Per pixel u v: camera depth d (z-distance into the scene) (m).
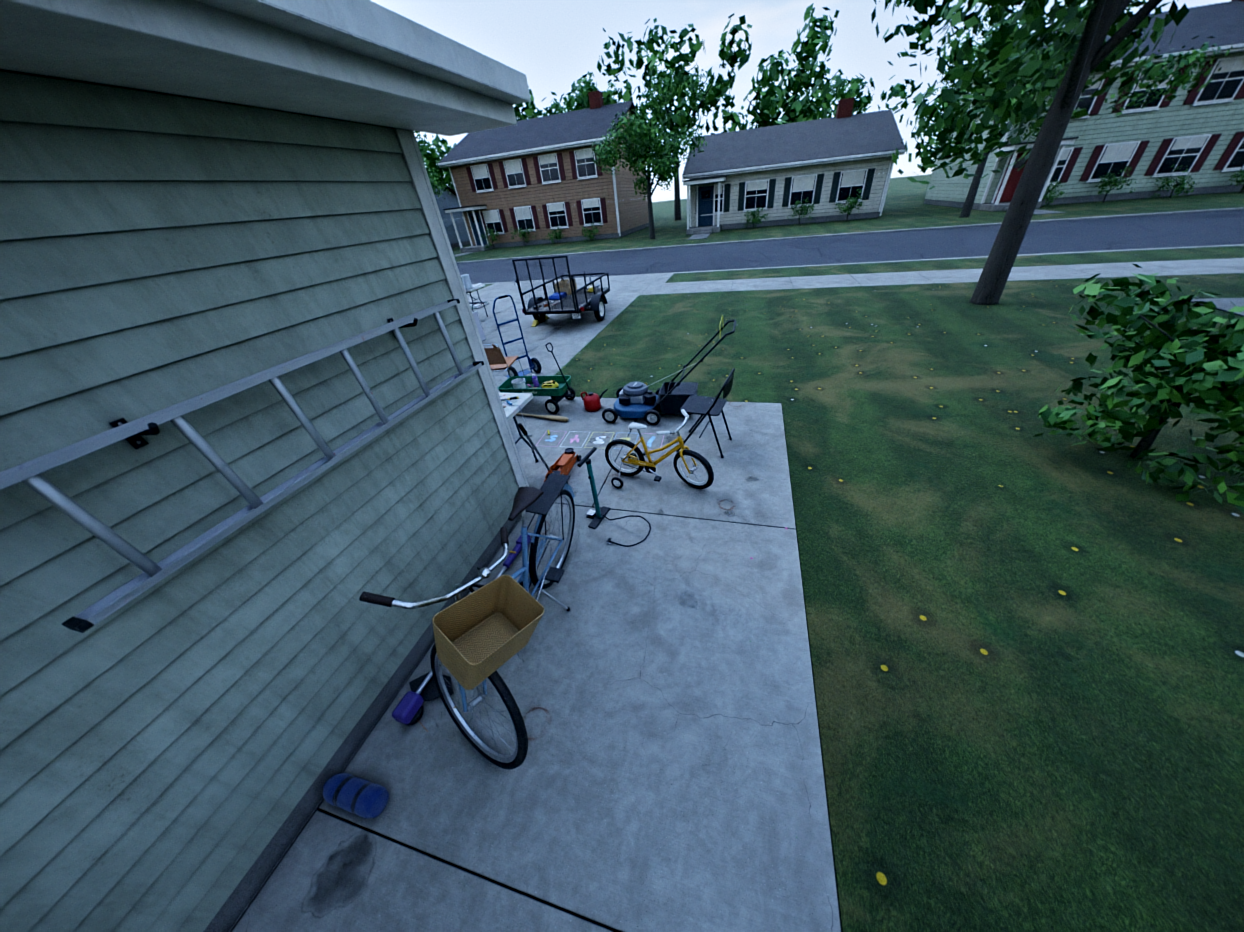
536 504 2.184
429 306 2.106
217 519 1.304
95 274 1.010
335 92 1.259
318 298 1.558
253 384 1.271
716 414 3.425
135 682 1.139
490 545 2.829
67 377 0.981
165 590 1.193
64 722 1.018
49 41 0.770
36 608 0.961
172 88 1.072
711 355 5.930
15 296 0.897
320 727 1.703
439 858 1.543
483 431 2.656
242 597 1.384
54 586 0.987
